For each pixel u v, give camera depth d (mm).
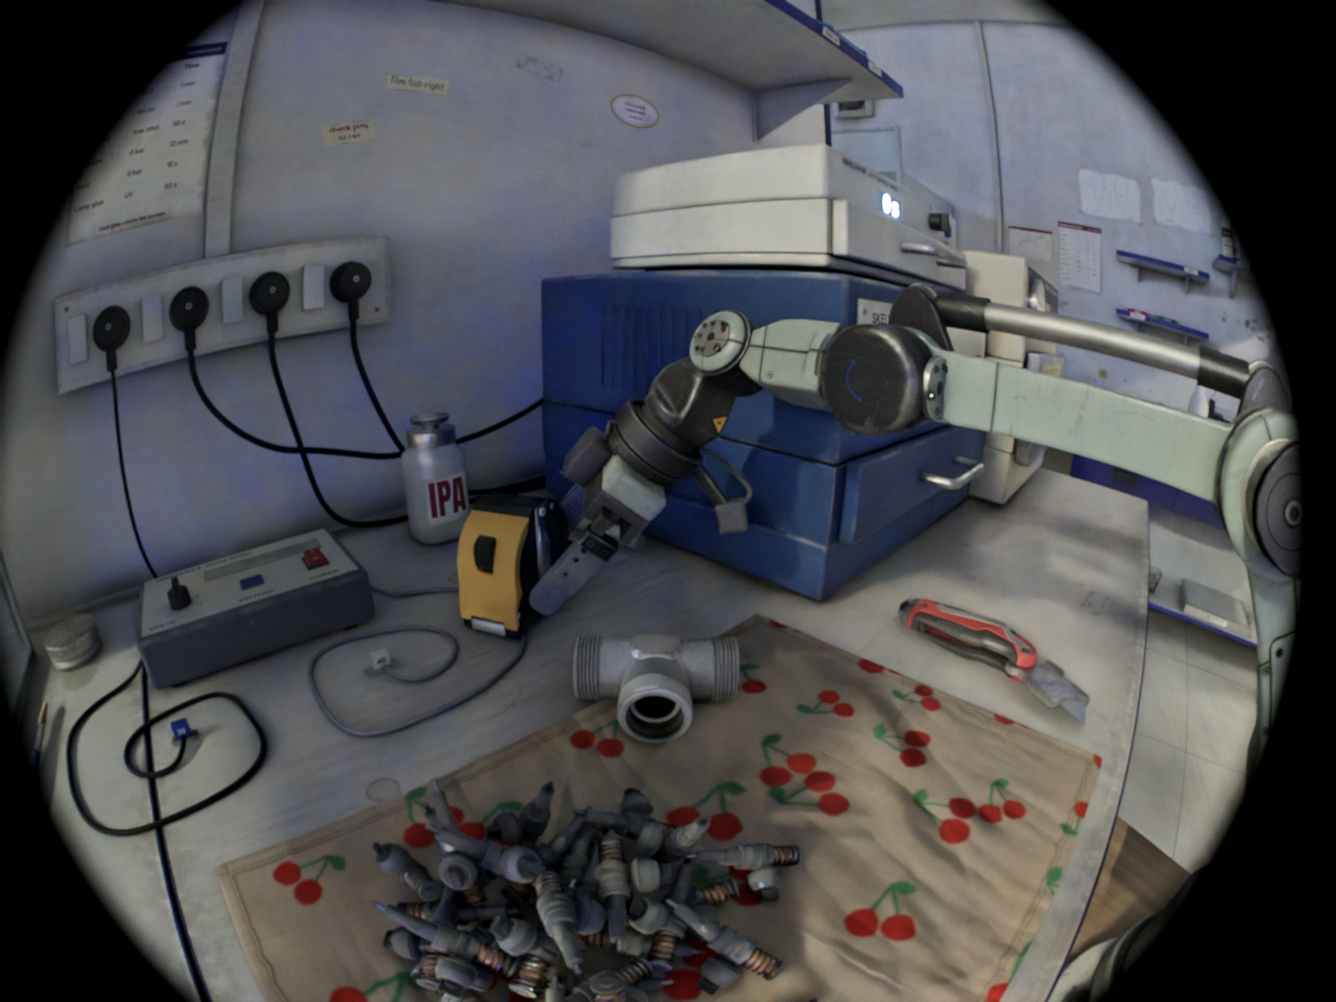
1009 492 627
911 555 501
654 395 342
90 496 351
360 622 380
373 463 561
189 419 413
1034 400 215
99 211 277
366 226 478
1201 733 1101
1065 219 1749
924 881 192
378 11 378
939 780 247
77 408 323
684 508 487
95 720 238
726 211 413
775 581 436
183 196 336
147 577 410
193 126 311
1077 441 203
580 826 206
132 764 216
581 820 206
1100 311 1772
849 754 271
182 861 172
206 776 227
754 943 162
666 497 500
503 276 600
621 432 349
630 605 424
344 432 530
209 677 307
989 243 2061
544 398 596
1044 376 208
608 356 509
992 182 1937
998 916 165
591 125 604
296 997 129
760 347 303
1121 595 408
